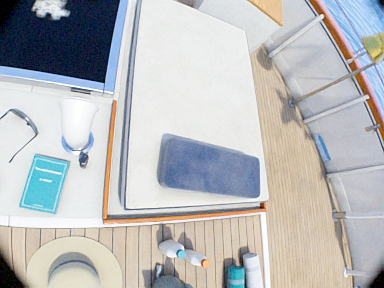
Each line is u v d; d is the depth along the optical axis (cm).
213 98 102.3
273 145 221.6
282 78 268.5
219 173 79.5
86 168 76.7
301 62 241.3
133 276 73.4
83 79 80.2
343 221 250.9
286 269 183.8
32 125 71.0
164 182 70.4
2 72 64.8
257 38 168.2
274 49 260.1
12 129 67.1
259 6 142.0
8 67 66.4
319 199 237.0
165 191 77.3
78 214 70.9
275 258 181.0
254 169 88.9
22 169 65.7
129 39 102.1
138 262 75.9
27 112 71.2
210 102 100.6
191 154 75.8
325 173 257.9
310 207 224.6
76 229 69.2
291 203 210.8
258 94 233.7
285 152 228.3
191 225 90.7
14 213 60.6
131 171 73.5
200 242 90.4
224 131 99.7
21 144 67.6
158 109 85.6
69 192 71.5
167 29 100.6
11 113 68.1
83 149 76.8
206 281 86.3
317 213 228.3
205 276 86.8
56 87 77.6
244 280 95.2
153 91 86.8
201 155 77.8
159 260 79.8
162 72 91.8
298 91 259.1
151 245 80.2
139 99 82.7
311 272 199.0
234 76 114.6
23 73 68.9
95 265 67.3
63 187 70.6
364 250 226.6
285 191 211.1
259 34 164.1
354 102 208.0
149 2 100.2
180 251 68.7
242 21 156.8
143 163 76.2
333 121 236.5
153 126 82.3
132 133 77.7
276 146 223.6
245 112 110.6
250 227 105.6
